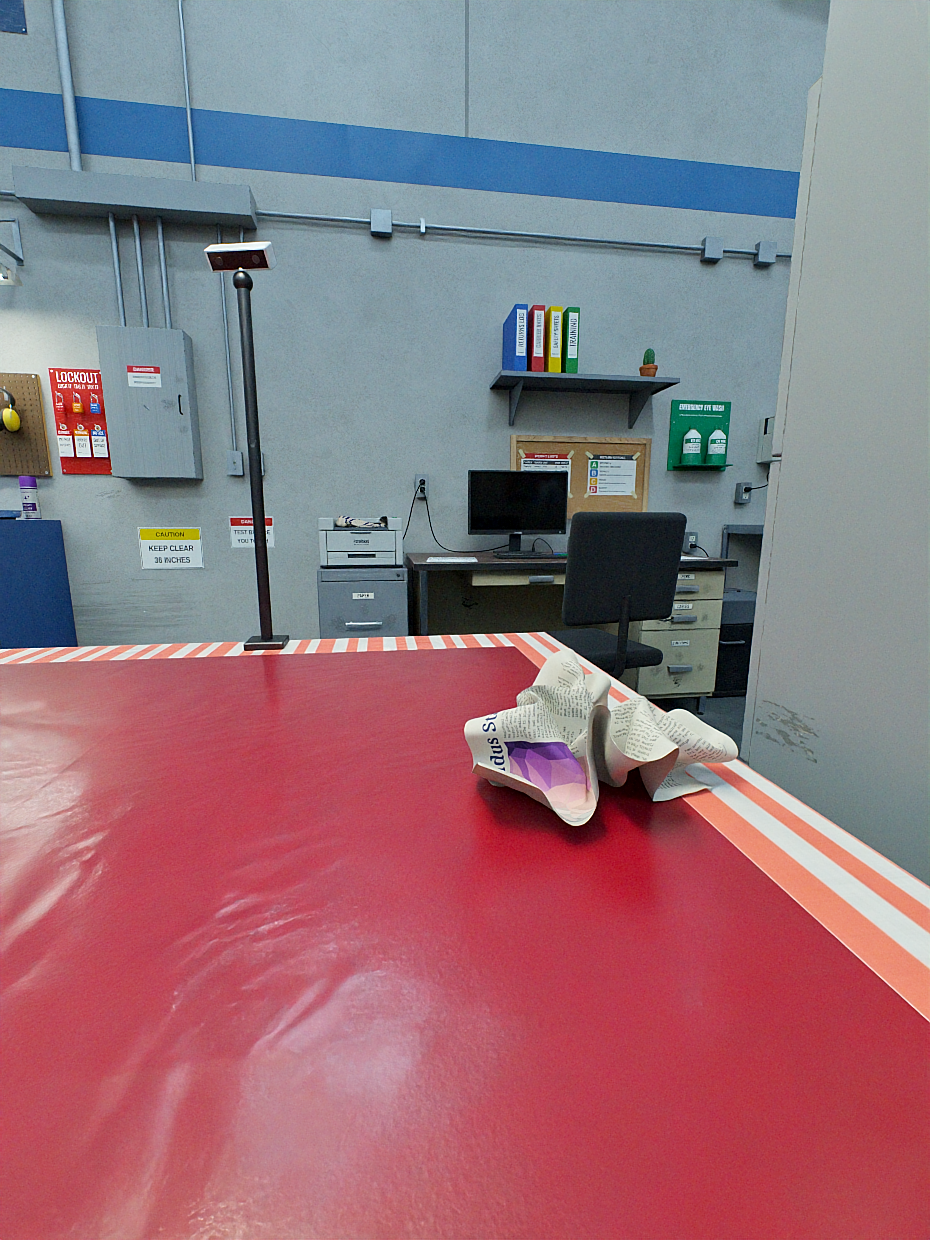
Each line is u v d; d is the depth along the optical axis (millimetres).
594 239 2731
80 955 246
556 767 382
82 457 2594
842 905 280
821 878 301
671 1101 184
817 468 449
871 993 227
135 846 329
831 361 432
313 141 2502
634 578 1713
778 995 226
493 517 2733
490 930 261
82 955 246
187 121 2395
